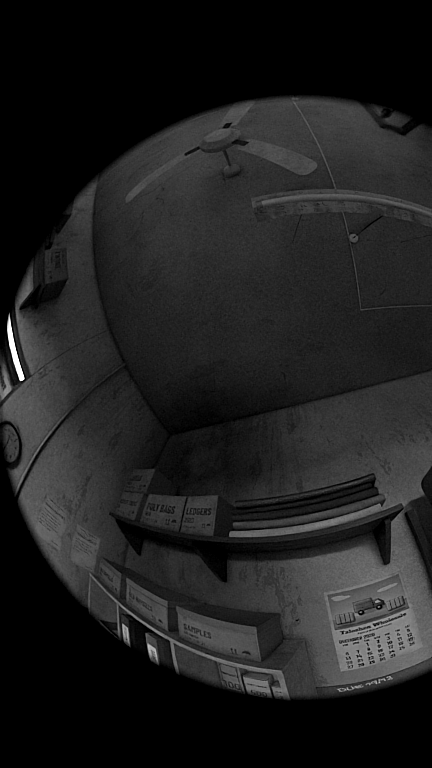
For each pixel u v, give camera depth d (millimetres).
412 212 326
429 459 793
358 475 861
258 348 1198
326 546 582
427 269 929
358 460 941
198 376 1237
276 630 209
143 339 961
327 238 810
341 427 1191
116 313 757
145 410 1230
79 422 474
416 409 1142
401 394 1325
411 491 687
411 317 1178
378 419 1167
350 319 1159
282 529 489
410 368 1465
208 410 1427
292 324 1135
